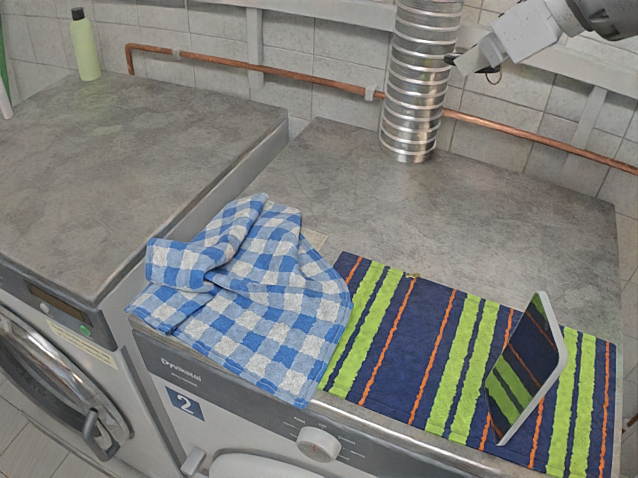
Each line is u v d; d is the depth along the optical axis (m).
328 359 0.516
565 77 0.744
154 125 0.900
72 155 0.820
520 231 0.715
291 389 0.506
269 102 1.043
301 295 0.555
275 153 0.975
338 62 0.913
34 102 0.977
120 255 0.643
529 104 0.804
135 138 0.864
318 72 0.945
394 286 0.617
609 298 0.620
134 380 0.739
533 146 0.851
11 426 1.400
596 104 0.723
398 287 0.616
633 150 0.764
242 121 0.917
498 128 0.827
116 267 0.626
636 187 0.802
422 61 0.700
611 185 0.824
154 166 0.799
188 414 0.702
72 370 0.786
